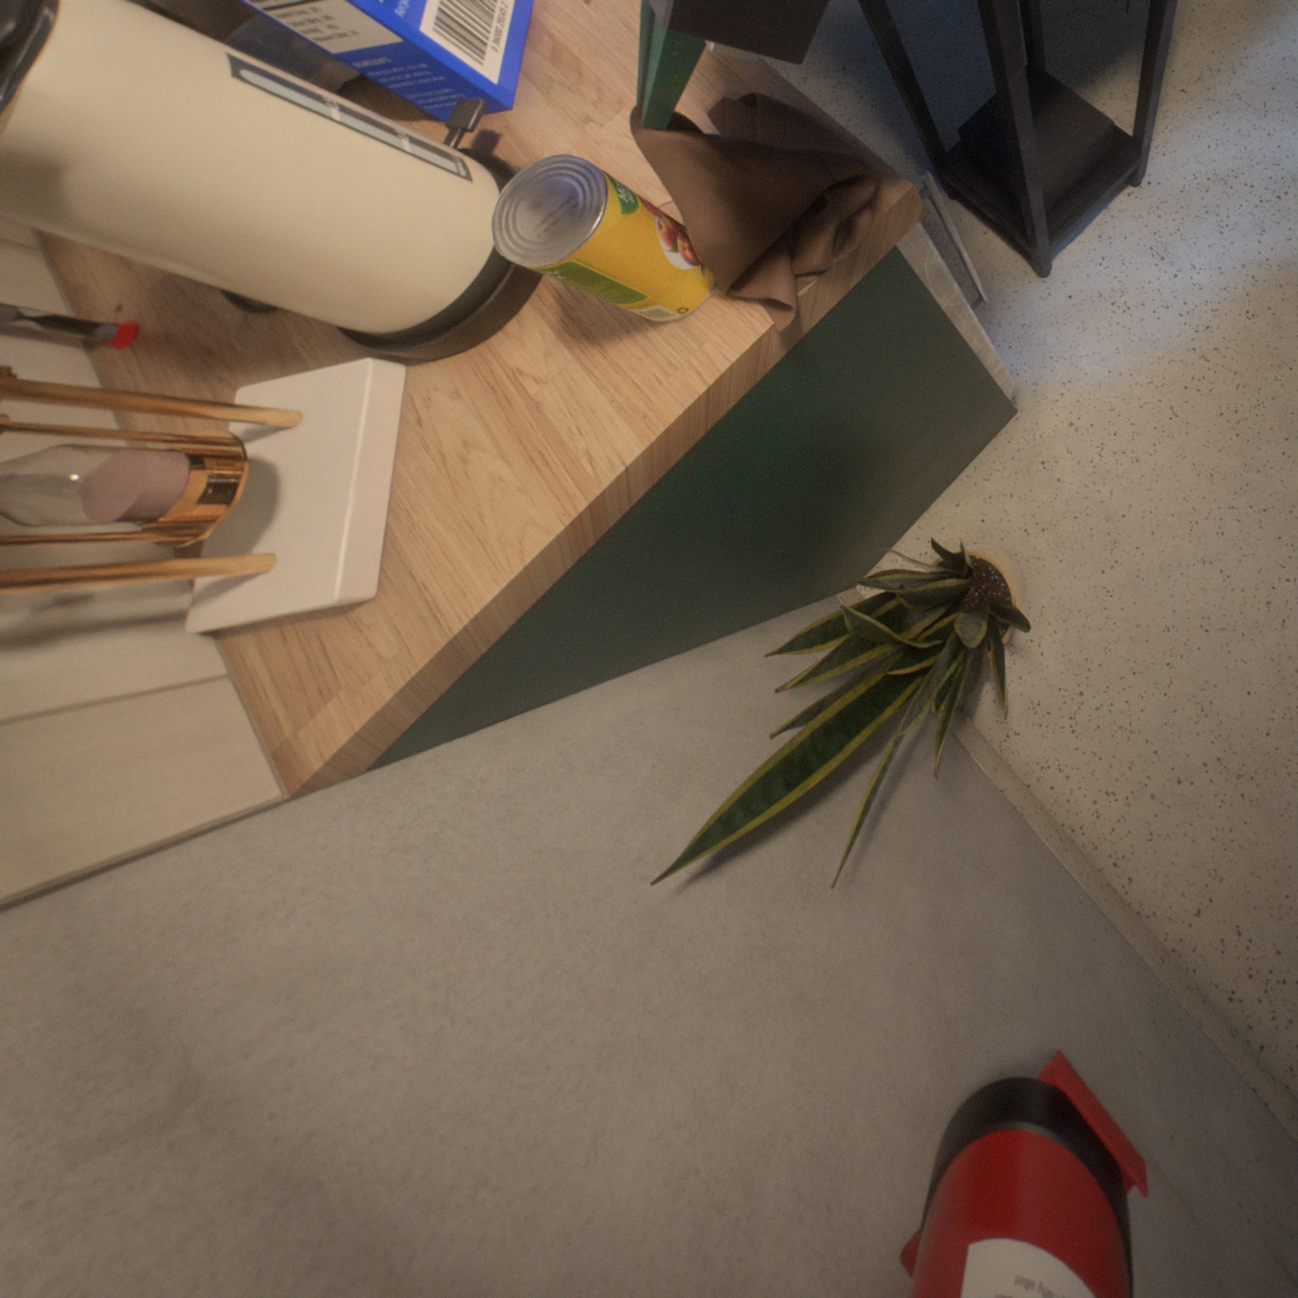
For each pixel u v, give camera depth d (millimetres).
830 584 1038
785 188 352
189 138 275
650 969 424
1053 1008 693
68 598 346
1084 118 1177
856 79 1591
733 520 559
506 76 478
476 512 386
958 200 1449
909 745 910
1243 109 1419
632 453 384
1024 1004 664
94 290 484
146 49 265
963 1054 557
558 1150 325
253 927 308
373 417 397
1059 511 1217
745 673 757
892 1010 539
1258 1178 724
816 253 384
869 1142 441
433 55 422
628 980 409
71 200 259
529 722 500
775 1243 360
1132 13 1537
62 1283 213
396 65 427
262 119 298
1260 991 969
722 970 459
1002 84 733
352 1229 262
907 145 1512
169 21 286
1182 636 1126
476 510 387
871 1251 391
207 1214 242
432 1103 306
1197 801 1051
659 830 510
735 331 399
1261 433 1209
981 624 749
